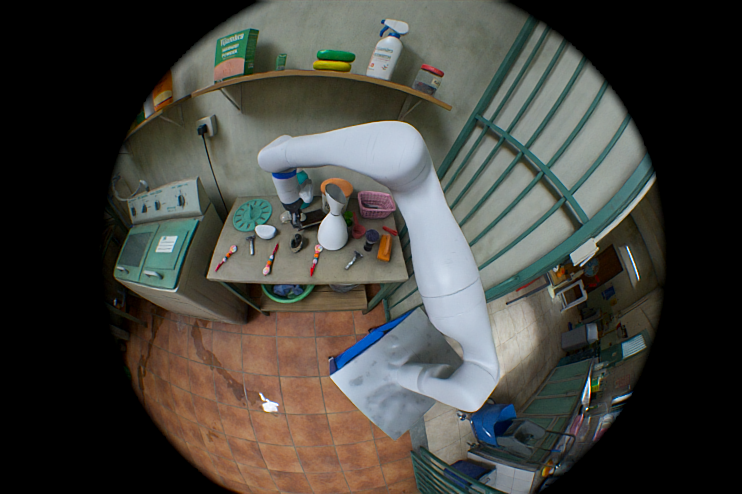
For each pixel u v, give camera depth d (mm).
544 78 130
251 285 1099
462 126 538
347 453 637
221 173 487
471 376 221
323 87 352
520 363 1407
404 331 547
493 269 486
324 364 1004
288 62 230
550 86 141
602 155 94
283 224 629
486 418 756
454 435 852
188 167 359
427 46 242
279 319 1060
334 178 676
